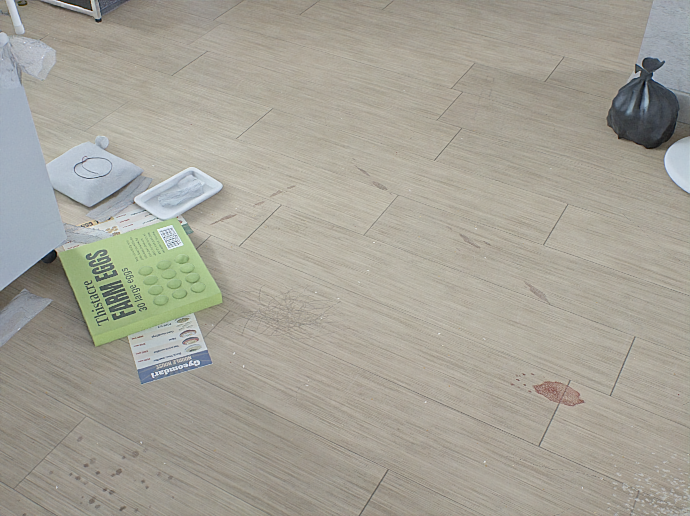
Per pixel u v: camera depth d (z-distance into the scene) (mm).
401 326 1819
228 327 1812
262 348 1767
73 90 2550
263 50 2753
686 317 1848
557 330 1815
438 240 2037
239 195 2164
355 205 2138
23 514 1468
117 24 2883
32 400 1657
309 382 1699
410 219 2097
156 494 1501
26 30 2843
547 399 1672
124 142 2342
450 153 2317
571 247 2023
